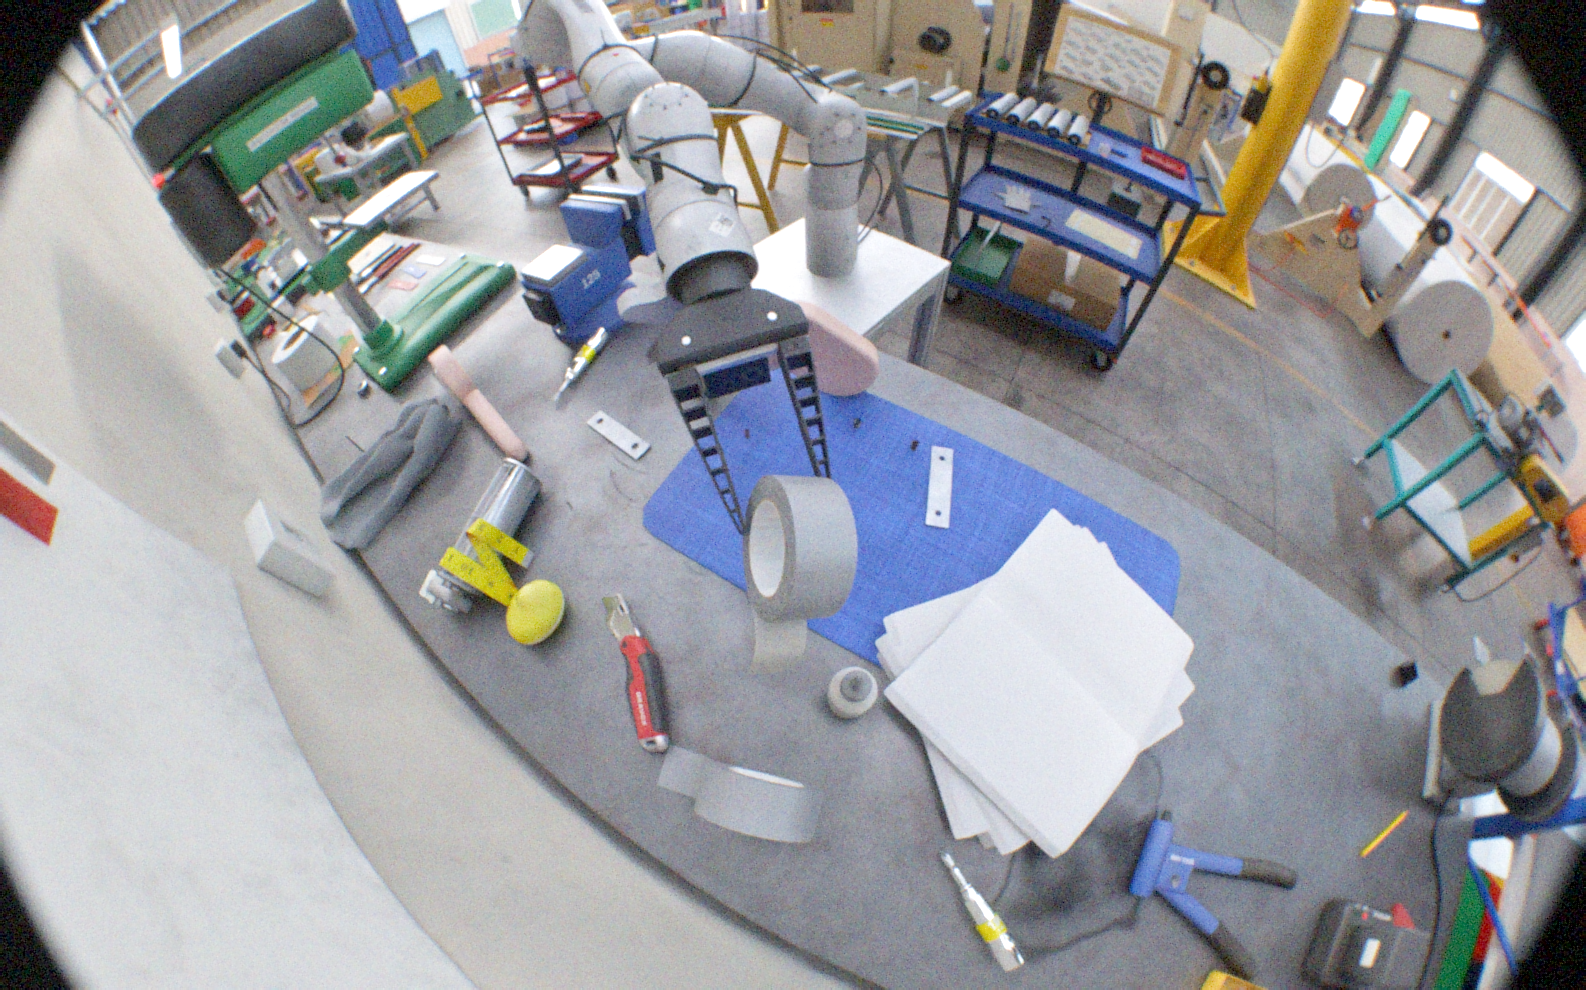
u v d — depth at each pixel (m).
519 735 0.400
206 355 0.479
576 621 0.454
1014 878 0.321
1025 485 0.500
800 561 0.265
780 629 0.330
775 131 3.054
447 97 4.159
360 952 0.084
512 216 2.690
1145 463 1.490
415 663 0.418
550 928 0.194
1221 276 2.097
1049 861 0.324
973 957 0.289
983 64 3.184
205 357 0.467
